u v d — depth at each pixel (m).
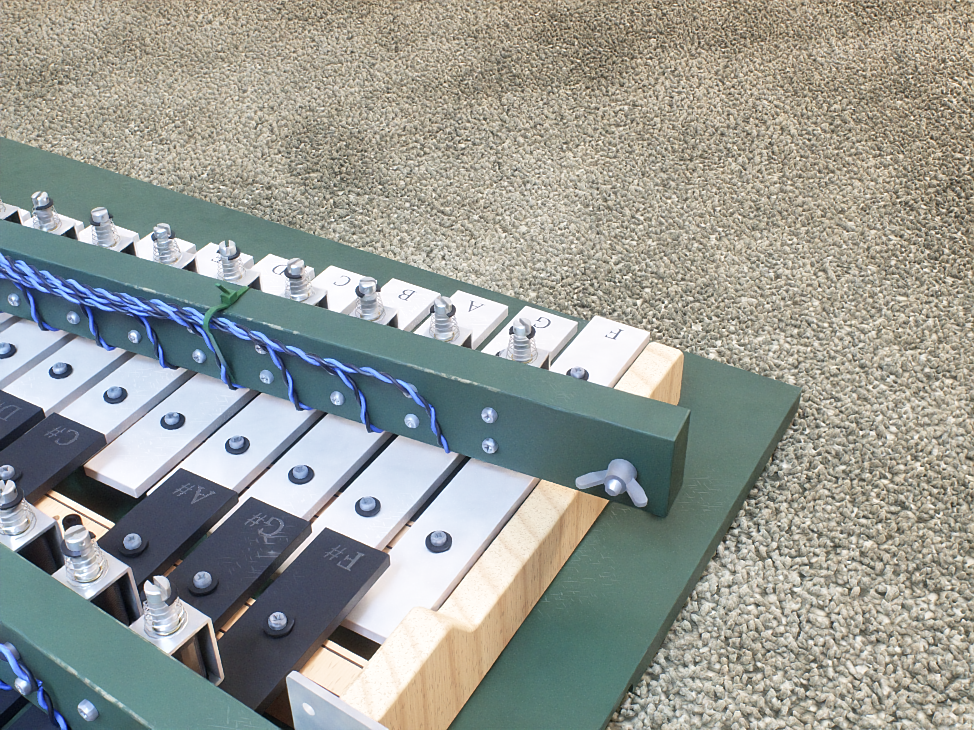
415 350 0.428
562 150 0.756
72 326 0.495
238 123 0.792
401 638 0.367
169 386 0.491
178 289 0.461
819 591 0.463
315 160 0.745
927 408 0.551
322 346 0.435
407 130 0.778
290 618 0.369
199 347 0.467
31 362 0.506
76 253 0.482
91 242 0.498
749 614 0.457
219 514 0.411
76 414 0.476
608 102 0.804
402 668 0.358
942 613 0.454
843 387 0.563
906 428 0.539
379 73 0.851
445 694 0.385
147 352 0.483
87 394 0.485
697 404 0.528
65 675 0.303
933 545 0.484
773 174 0.727
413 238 0.673
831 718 0.420
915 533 0.487
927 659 0.439
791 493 0.508
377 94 0.821
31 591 0.319
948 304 0.617
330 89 0.829
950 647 0.441
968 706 0.420
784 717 0.421
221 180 0.728
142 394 0.485
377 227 0.685
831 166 0.730
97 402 0.481
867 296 0.620
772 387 0.537
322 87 0.830
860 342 0.592
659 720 0.419
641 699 0.427
